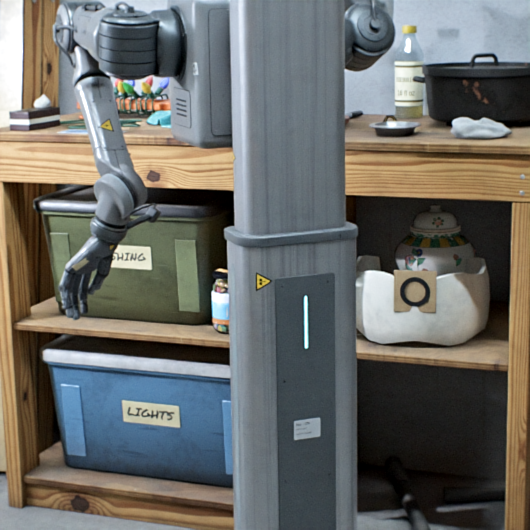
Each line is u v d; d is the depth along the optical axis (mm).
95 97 2279
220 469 2811
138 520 2841
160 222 2734
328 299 2034
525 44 2817
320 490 2095
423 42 2896
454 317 2556
